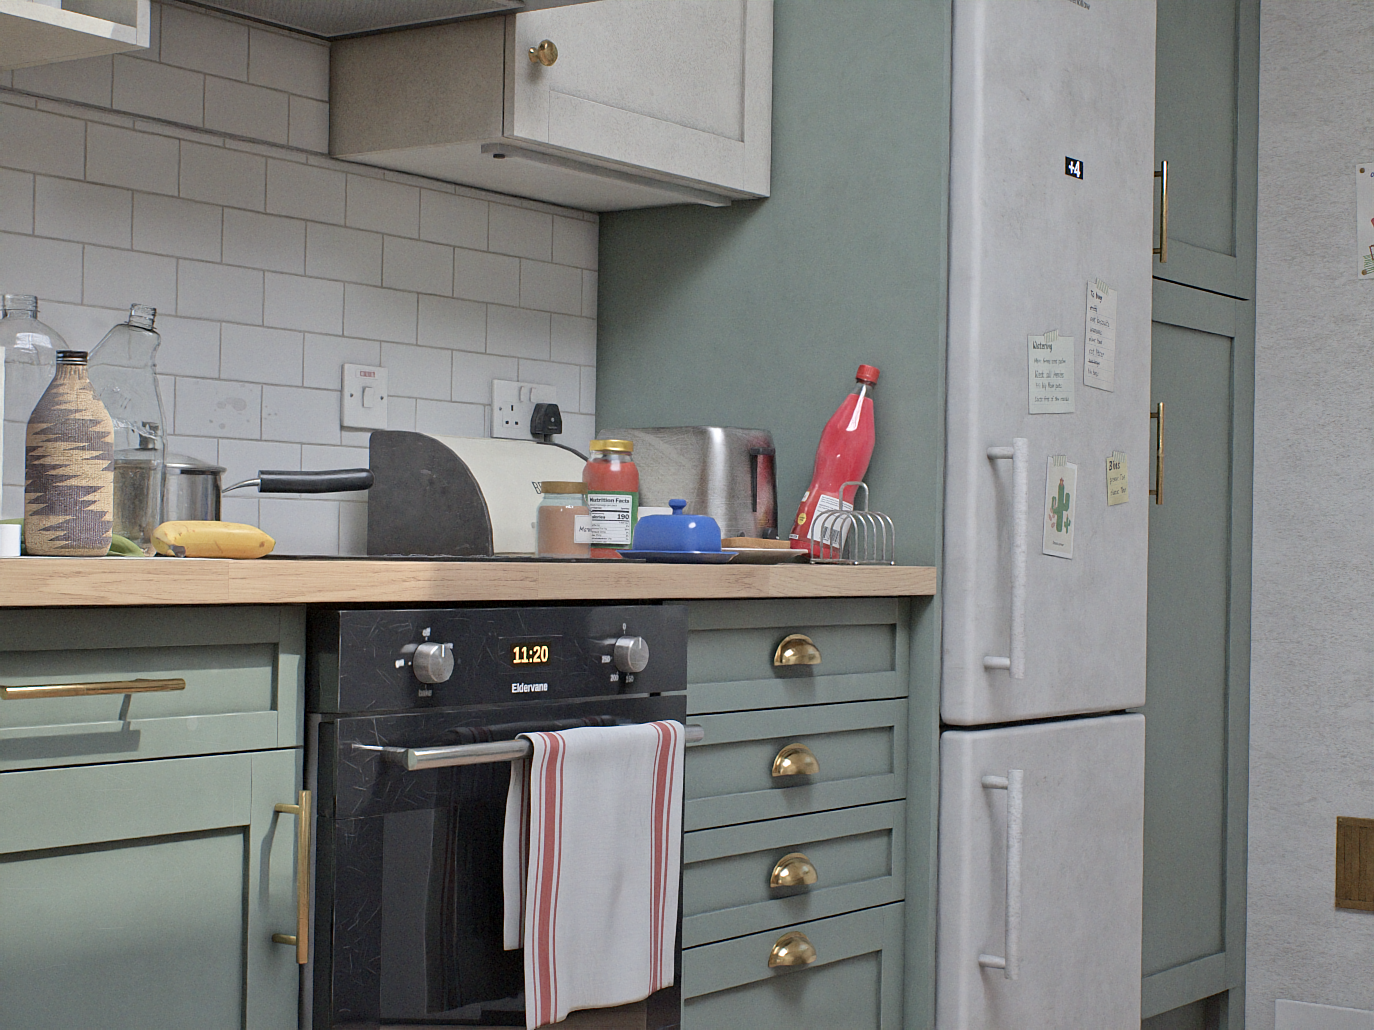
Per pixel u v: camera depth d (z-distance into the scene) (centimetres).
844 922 317.4
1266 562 433.6
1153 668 395.8
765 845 301.4
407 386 329.9
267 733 229.2
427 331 333.2
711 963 291.6
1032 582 346.0
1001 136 337.1
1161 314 395.6
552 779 248.6
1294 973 428.7
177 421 295.0
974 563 331.6
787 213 345.2
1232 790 422.0
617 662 267.6
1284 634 431.3
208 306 299.2
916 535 331.3
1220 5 417.2
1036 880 347.7
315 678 233.2
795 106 344.8
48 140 278.2
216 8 297.5
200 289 298.0
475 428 341.9
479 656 248.6
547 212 355.1
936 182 330.7
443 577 244.2
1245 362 425.7
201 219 298.1
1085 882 361.2
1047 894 350.7
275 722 230.1
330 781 233.3
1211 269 412.8
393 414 327.5
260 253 306.5
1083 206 359.0
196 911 222.8
